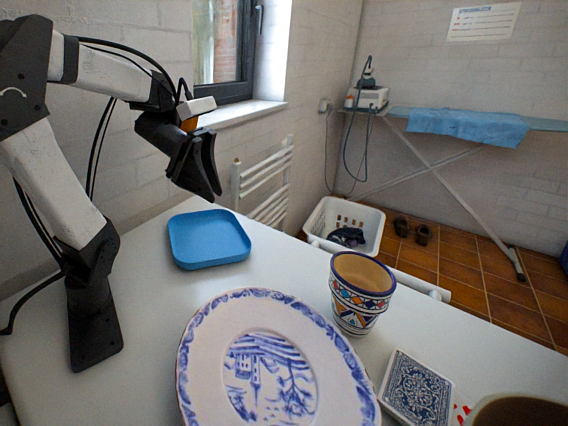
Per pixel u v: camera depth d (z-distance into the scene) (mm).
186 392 304
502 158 1743
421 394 308
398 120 2073
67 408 313
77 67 328
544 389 325
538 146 1628
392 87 2048
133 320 419
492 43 1654
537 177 1661
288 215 1709
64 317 425
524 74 1598
